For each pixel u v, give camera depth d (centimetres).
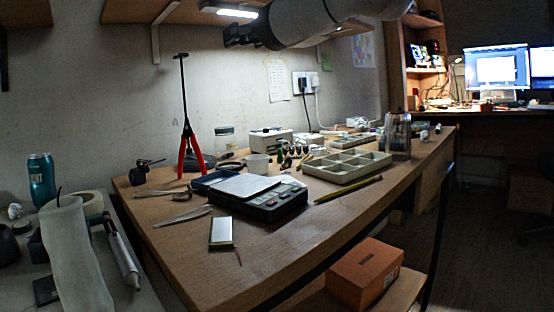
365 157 54.9
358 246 101.6
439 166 60.7
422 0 177.2
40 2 43.3
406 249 128.6
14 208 43.6
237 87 89.7
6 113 53.0
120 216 69.8
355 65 131.0
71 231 19.1
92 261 20.8
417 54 153.7
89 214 45.6
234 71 88.9
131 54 70.4
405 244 133.6
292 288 28.3
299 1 31.7
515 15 127.6
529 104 109.3
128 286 26.2
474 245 106.8
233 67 88.6
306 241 28.6
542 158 81.0
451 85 196.3
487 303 67.7
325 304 87.3
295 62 104.8
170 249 30.3
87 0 62.8
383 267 83.6
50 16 51.5
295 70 104.9
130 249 34.4
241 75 90.5
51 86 59.2
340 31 99.8
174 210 42.4
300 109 106.9
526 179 109.9
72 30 61.3
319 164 56.7
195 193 49.8
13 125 54.1
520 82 115.6
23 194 55.5
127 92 70.3
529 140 123.8
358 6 22.7
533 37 116.7
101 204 49.2
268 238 30.7
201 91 82.5
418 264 112.4
